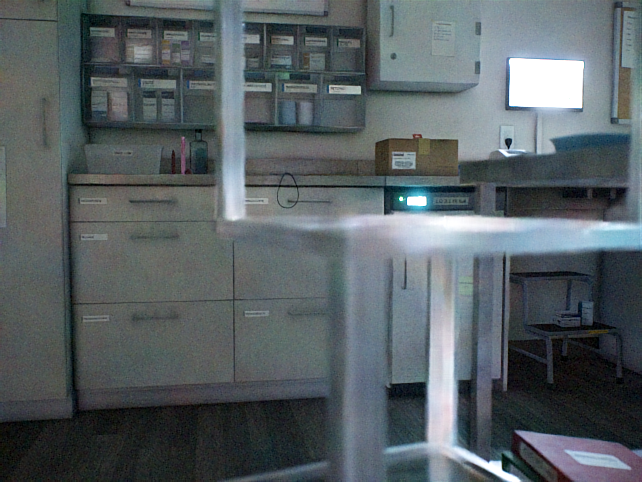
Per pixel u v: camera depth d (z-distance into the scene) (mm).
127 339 2380
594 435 2188
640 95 677
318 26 2759
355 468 546
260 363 2474
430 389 1048
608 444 1435
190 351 2423
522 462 1370
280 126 2721
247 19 2852
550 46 3113
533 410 2444
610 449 1399
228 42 839
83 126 2621
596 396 2617
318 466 967
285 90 2714
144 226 2363
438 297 1043
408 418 2354
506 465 1402
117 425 2277
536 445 1341
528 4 3079
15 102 2169
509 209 2634
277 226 669
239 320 2448
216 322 2433
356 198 2497
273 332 2475
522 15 3077
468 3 2769
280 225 662
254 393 2549
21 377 2232
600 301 3246
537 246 617
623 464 1310
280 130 2883
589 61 3154
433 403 1052
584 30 3139
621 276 3079
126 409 2449
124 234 2353
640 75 676
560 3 3107
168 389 2488
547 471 1263
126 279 2365
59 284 2234
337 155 2964
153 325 2393
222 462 1961
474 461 987
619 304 3096
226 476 1862
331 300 561
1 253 2194
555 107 3062
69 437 2163
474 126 3072
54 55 2181
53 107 2192
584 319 2860
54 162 2204
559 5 3107
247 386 2542
